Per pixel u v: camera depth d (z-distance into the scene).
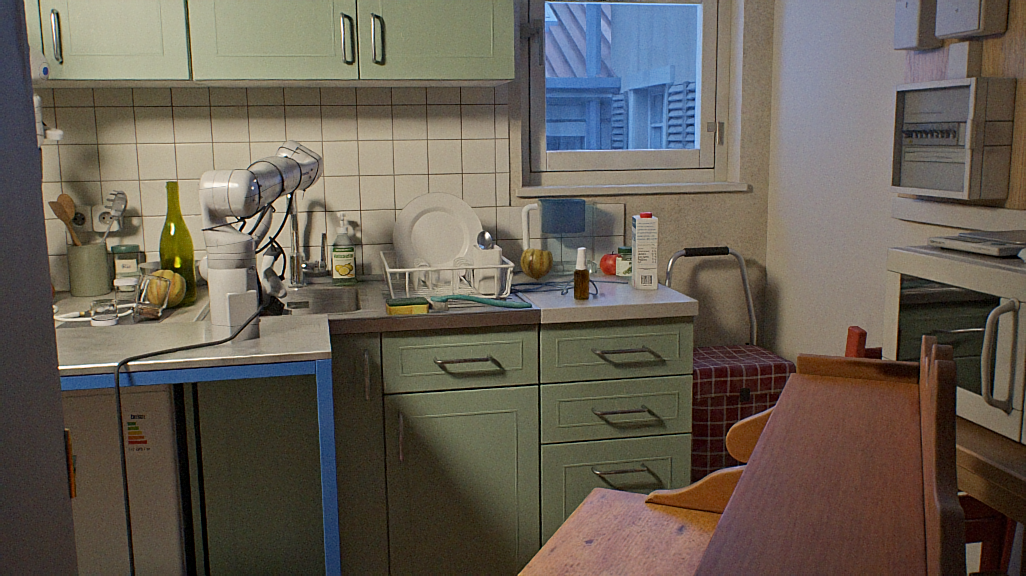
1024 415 1.282
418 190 2.650
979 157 1.801
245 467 2.101
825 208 2.541
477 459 2.207
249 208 1.741
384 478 2.170
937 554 0.561
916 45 1.991
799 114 2.660
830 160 2.505
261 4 2.188
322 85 2.460
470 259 2.509
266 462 2.109
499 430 2.207
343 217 2.620
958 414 1.420
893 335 1.578
